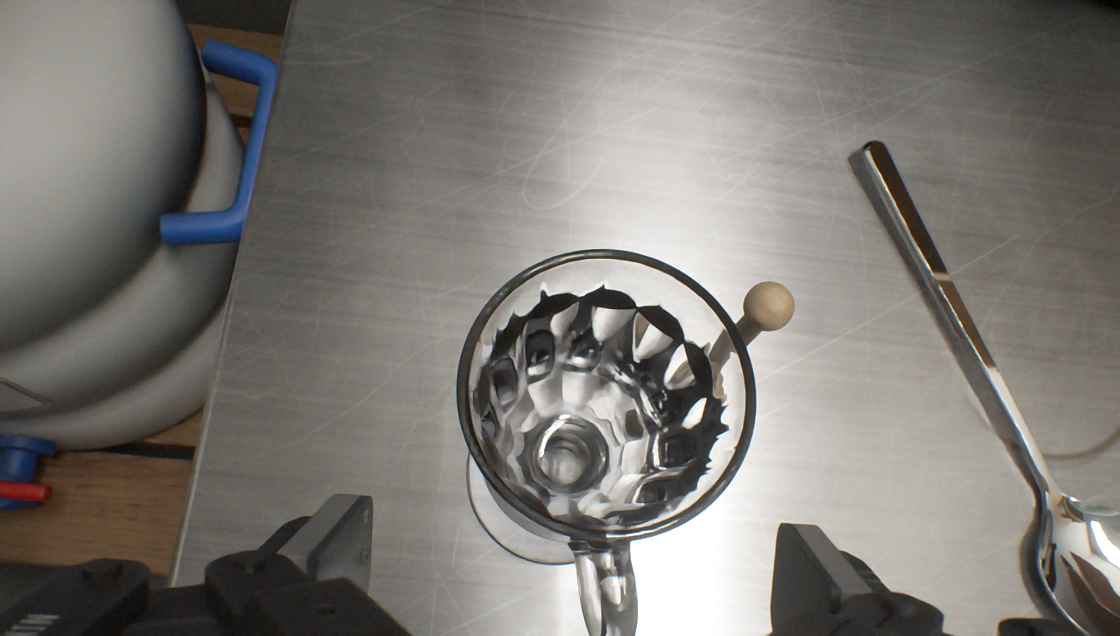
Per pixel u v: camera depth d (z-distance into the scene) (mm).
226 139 610
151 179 498
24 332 498
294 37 344
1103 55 386
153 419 713
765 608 299
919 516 315
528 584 293
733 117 355
